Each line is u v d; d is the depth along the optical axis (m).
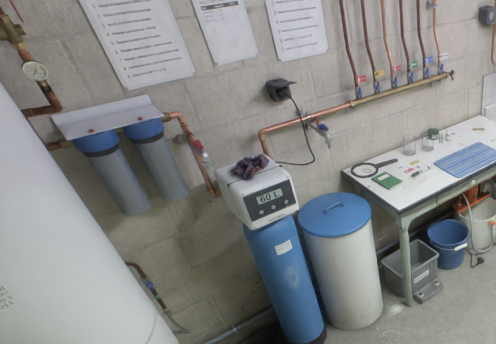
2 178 1.016
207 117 1.732
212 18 1.573
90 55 1.391
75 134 1.383
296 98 1.957
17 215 1.056
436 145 2.588
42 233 1.119
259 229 1.824
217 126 1.774
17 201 1.053
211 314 2.200
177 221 1.847
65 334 1.234
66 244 1.186
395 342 2.490
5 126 1.027
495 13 2.490
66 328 1.231
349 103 2.072
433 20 2.233
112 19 1.382
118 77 1.469
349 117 2.210
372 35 2.074
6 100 1.055
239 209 1.690
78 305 1.243
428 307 2.697
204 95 1.685
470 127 2.787
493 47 2.647
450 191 2.405
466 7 2.404
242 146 1.887
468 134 2.714
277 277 1.997
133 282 1.490
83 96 1.429
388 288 2.796
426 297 2.706
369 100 2.136
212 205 1.923
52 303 1.178
